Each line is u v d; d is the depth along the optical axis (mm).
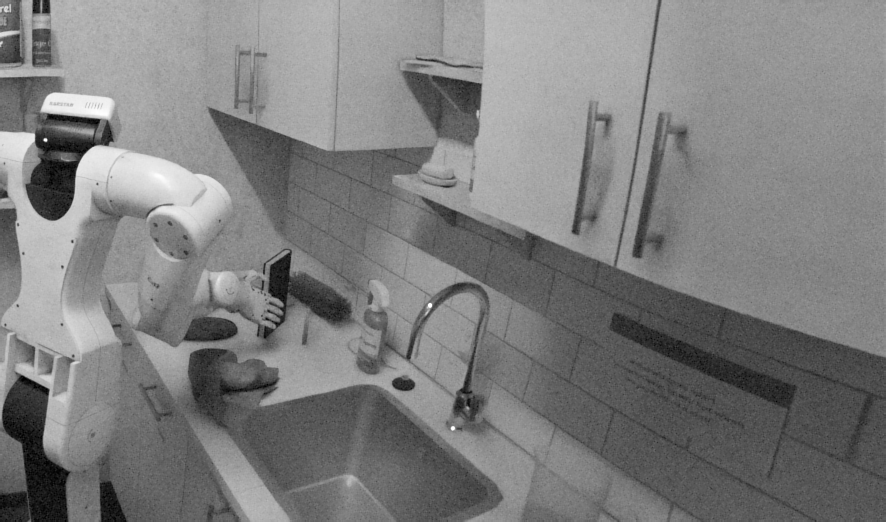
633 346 862
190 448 1388
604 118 635
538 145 768
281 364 1570
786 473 719
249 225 2193
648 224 563
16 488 2222
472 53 1283
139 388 1643
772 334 711
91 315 1096
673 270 566
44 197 1084
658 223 581
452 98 1289
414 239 1519
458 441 1157
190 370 1548
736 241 516
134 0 1956
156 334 1119
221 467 1178
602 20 640
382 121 1381
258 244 2216
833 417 683
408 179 1367
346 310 1713
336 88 1341
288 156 2173
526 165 794
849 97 459
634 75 603
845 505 690
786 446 715
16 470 2205
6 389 1135
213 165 2119
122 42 1974
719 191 526
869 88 453
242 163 2140
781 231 491
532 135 779
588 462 937
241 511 1053
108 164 991
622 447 880
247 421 1354
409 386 1389
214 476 1188
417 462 1217
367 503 1336
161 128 2056
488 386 1215
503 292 1192
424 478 1184
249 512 1038
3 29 1749
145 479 1775
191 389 1476
